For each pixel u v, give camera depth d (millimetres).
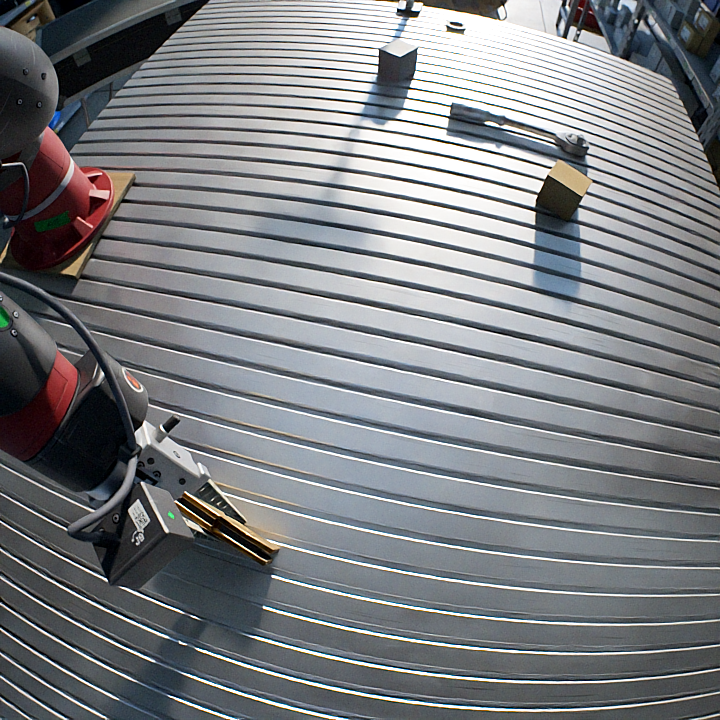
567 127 691
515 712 359
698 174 667
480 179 634
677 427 491
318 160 643
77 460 263
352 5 880
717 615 386
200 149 663
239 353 523
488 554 433
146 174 646
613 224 602
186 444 493
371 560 445
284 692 377
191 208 624
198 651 392
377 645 398
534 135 676
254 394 507
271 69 755
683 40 965
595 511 445
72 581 414
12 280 219
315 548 450
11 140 275
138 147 675
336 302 547
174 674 380
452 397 501
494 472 467
